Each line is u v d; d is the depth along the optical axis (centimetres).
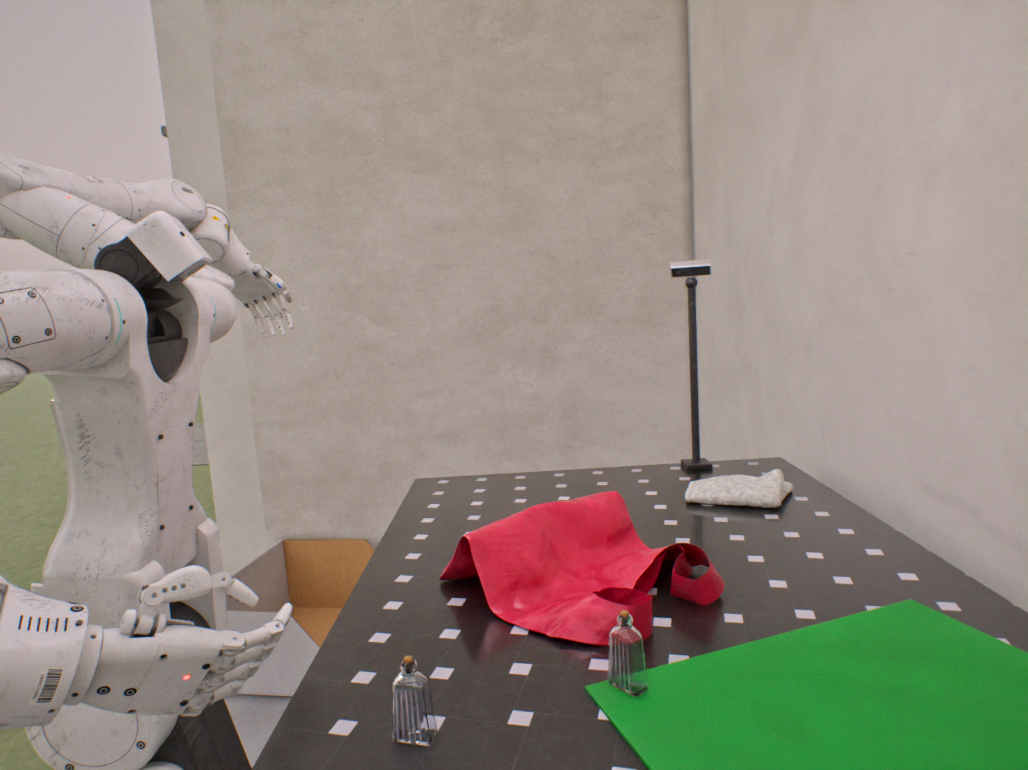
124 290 70.4
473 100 256.5
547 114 256.9
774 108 173.8
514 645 83.1
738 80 199.7
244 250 130.9
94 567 73.4
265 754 65.7
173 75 256.4
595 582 98.5
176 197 116.0
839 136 140.1
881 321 128.1
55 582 73.2
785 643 78.9
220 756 86.6
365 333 269.0
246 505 279.2
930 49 108.3
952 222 105.4
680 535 115.9
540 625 85.5
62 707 75.1
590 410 272.3
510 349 269.2
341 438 274.9
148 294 76.3
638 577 91.9
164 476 79.0
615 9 251.6
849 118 135.5
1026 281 90.7
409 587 101.8
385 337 269.1
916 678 70.6
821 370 155.4
